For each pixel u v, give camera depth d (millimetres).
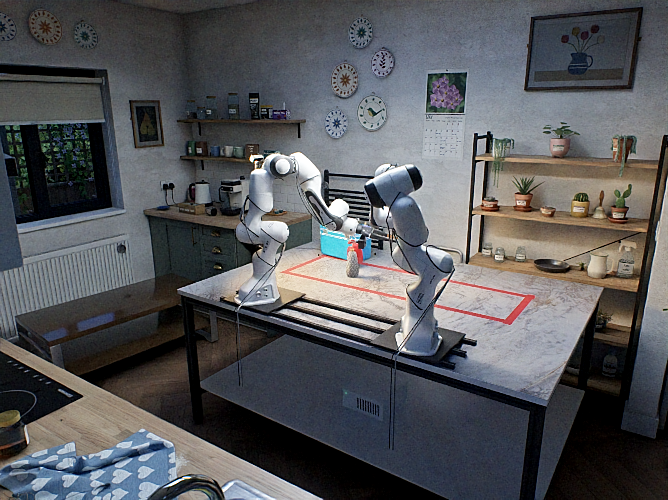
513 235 3340
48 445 1319
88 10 3808
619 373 3139
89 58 3870
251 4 4080
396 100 3577
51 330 3121
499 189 3320
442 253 1857
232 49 4300
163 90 4473
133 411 1468
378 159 3768
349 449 2322
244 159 4257
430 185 3585
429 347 1902
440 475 2150
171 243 4443
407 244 1831
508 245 3374
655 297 2580
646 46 2699
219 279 2839
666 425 2845
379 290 2644
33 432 1374
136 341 3592
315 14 3775
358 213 3854
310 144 4081
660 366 2642
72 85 3877
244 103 4367
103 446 1315
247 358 3184
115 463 1247
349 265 2829
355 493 2368
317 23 3784
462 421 2522
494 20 3092
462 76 3277
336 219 2427
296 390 2816
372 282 2767
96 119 4067
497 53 3128
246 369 3049
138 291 3787
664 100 2711
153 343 3559
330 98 3875
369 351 2022
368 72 3646
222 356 3704
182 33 4553
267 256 2389
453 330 2159
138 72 4240
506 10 3041
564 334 2109
